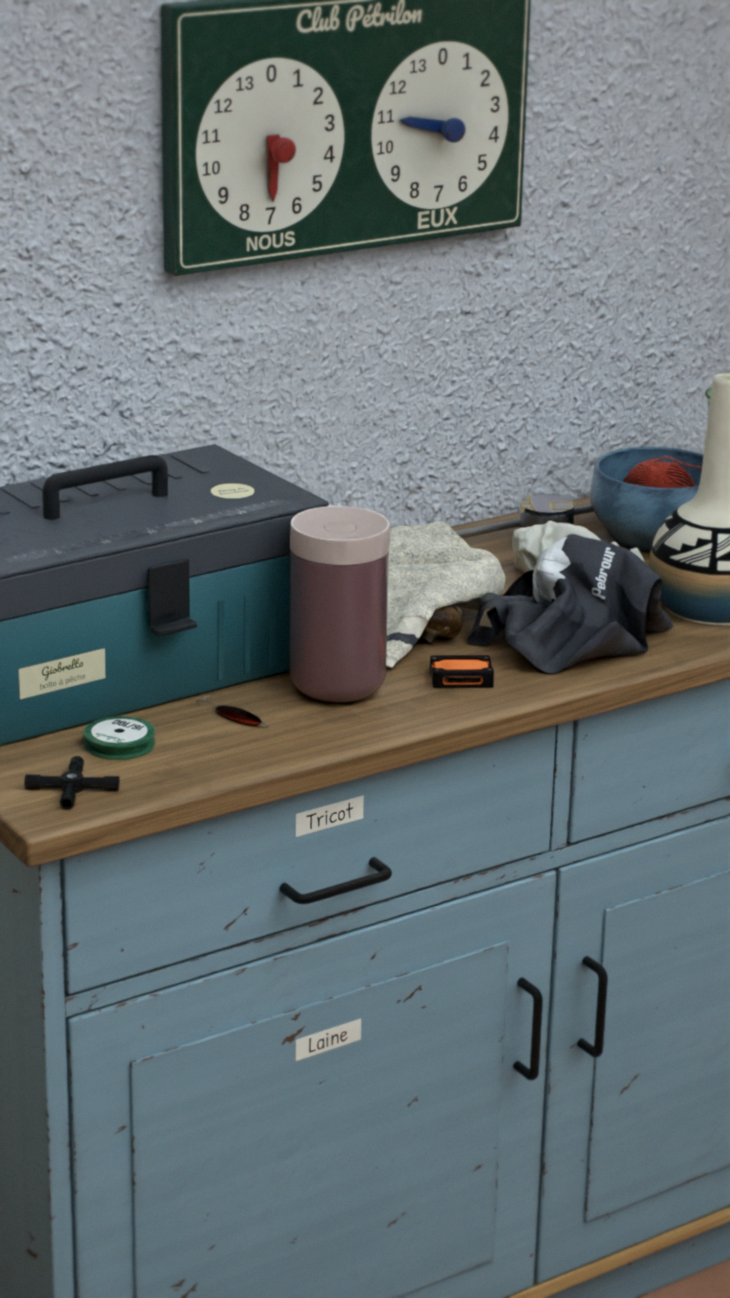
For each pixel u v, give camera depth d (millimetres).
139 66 2513
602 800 2579
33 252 2519
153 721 2407
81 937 2271
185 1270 2477
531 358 2918
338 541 2370
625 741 2568
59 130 2489
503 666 2544
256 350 2705
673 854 2666
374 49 2627
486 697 2473
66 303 2559
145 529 2392
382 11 2616
